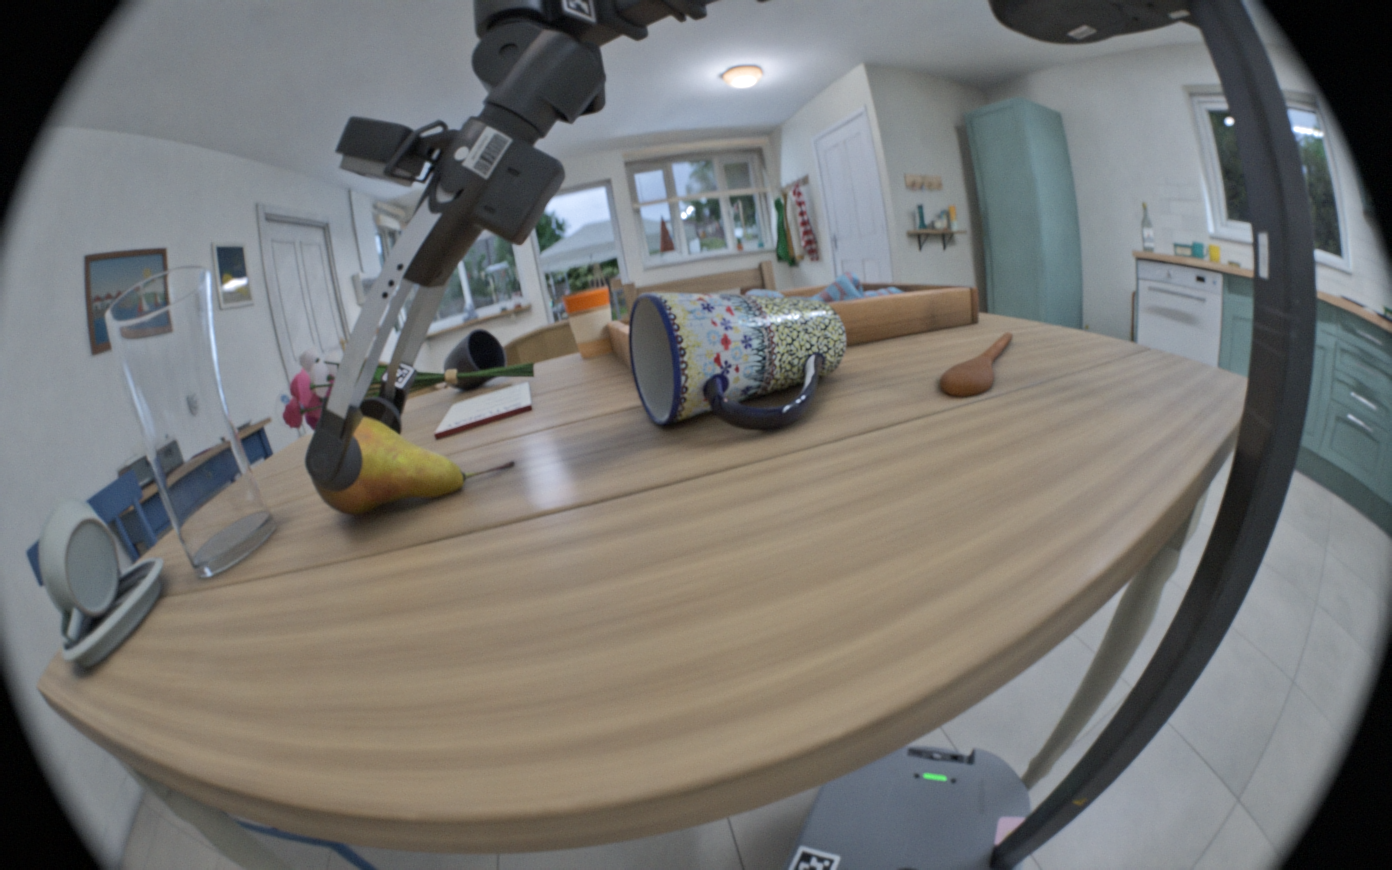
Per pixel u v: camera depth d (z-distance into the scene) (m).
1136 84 1.104
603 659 0.121
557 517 0.209
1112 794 0.371
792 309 0.308
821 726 0.088
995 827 0.361
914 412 0.255
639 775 0.083
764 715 0.095
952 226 2.766
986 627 0.101
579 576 0.162
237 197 1.319
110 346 0.587
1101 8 0.091
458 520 0.223
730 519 0.183
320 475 0.192
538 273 4.431
